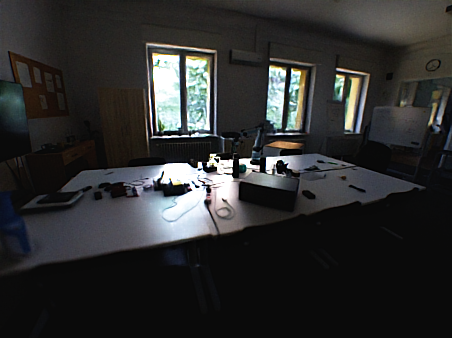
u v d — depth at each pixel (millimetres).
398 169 4931
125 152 3651
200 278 1551
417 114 3251
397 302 1368
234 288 1509
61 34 3062
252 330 1196
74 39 3228
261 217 1265
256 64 4340
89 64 3408
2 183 1757
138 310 1298
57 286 779
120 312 1276
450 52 4315
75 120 3497
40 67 2479
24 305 1268
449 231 2240
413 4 3173
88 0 3120
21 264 784
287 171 2073
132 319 1235
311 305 1365
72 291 816
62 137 3007
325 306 1355
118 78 3631
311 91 5276
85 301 858
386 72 5794
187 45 3782
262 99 4764
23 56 2151
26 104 2191
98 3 3182
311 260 1814
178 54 4063
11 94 1486
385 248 1963
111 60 3509
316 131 5606
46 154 2195
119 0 3245
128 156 3689
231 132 4533
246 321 1253
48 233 1000
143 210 1293
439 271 1642
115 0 3229
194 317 1271
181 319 1254
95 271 777
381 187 1861
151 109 4204
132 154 3705
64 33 3156
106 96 3291
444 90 7679
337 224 1349
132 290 958
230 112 4584
